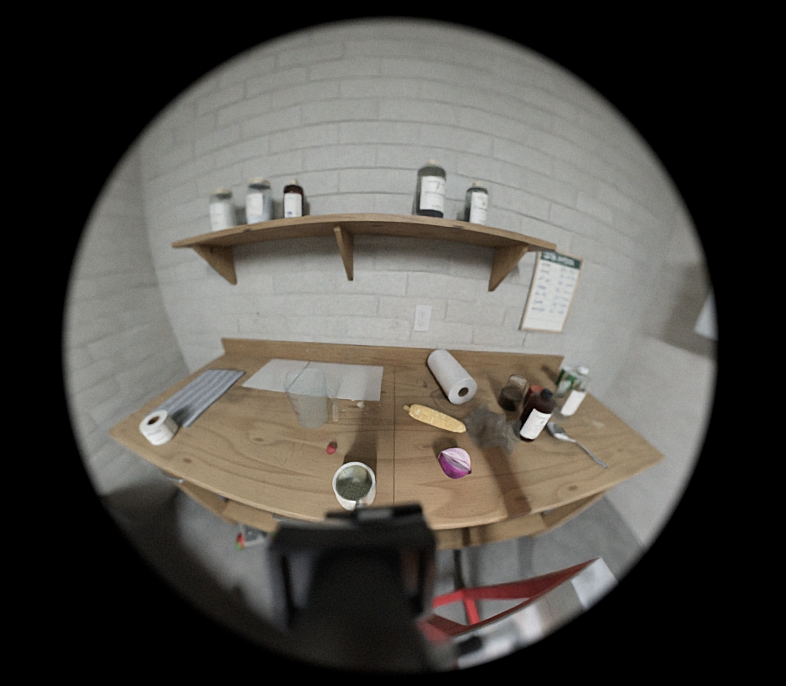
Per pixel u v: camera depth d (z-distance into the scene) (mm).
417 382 715
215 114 360
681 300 462
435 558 73
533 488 308
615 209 483
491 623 110
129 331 537
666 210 410
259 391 587
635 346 753
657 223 454
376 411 556
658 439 533
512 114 385
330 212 587
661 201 401
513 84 325
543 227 570
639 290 626
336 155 493
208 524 614
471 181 524
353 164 510
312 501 292
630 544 436
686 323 444
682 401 443
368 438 458
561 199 509
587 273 629
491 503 293
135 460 503
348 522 90
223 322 780
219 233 417
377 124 442
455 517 276
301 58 296
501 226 587
